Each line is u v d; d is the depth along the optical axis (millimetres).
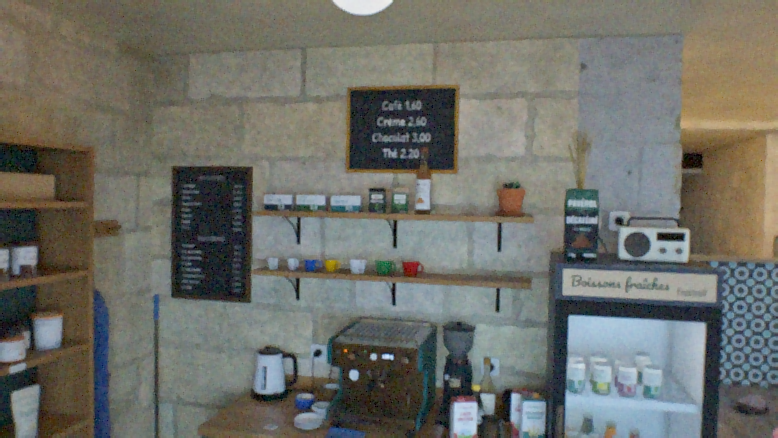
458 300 2738
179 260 3049
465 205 2726
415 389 2487
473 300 2722
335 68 2846
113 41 2756
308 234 2894
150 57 3037
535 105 2642
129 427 2945
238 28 2564
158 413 2999
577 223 2131
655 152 2528
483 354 2716
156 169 3081
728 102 4075
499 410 2666
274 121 2924
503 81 2669
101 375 2578
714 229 7234
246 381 2992
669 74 2513
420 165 2751
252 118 2951
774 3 2079
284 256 2928
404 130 2764
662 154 2523
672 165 2516
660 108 2526
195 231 3024
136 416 3001
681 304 1949
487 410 2415
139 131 2974
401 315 2804
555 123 2619
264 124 2936
